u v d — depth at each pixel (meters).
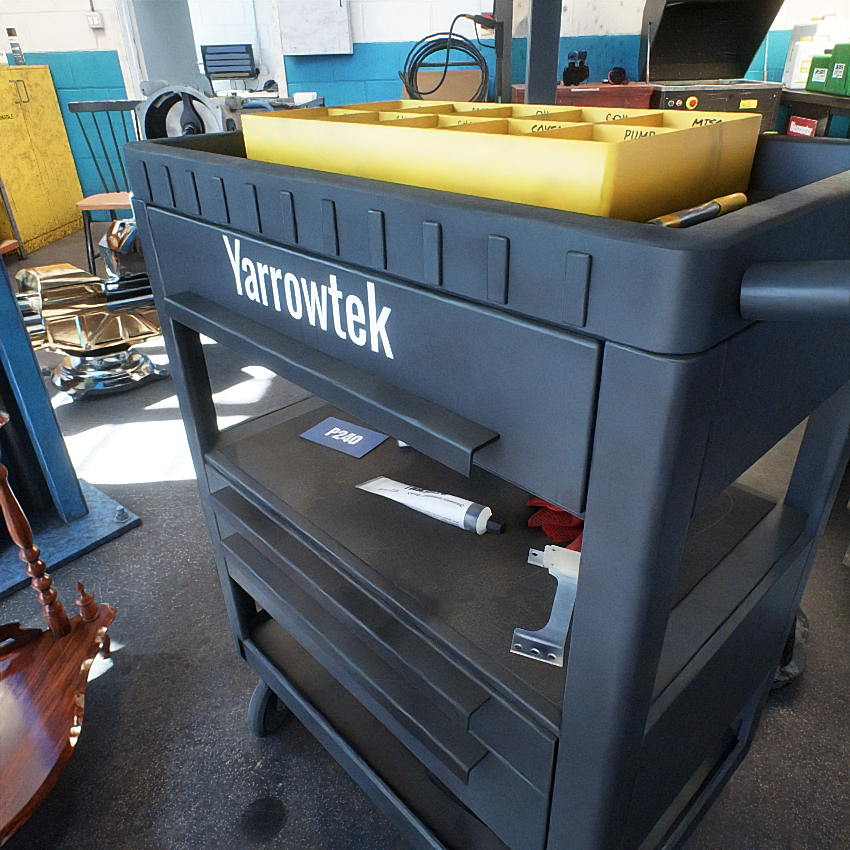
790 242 0.384
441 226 0.435
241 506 0.861
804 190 0.426
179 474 1.976
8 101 4.094
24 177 4.245
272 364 0.613
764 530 0.765
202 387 0.950
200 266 0.723
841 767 1.129
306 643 0.904
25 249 4.255
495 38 3.488
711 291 0.336
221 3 6.805
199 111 2.840
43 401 1.605
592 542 0.438
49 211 4.503
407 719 0.678
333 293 0.554
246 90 7.120
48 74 4.491
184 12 5.239
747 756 1.151
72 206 4.770
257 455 0.934
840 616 1.424
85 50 4.502
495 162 0.561
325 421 1.010
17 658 1.241
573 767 0.546
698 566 0.713
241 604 1.094
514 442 0.458
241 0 6.784
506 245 0.398
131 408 2.356
